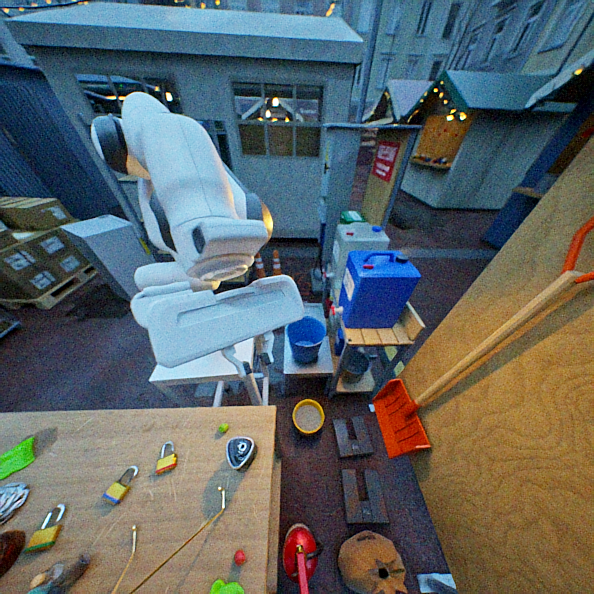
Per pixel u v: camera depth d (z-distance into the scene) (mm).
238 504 511
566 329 453
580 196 429
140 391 1602
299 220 3427
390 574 784
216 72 2223
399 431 1113
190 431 630
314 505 1144
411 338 1032
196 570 433
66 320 2147
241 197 315
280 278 273
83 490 522
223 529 479
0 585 412
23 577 420
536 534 512
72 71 2182
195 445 603
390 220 4923
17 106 2920
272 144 2791
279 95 4884
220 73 2229
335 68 2232
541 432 500
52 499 508
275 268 2742
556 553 473
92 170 4486
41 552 445
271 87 4730
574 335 440
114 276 2020
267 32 2161
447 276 3046
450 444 792
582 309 428
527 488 531
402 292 904
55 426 629
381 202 1388
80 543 456
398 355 1143
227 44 2063
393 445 1132
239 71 2223
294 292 290
